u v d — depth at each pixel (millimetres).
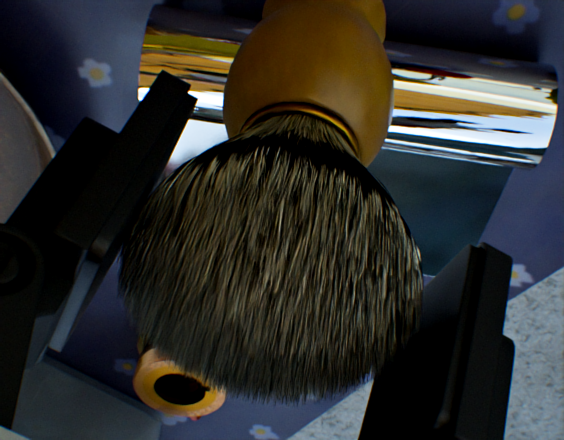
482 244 147
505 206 403
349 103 167
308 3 185
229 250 128
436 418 122
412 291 135
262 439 540
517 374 1651
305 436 1835
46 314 114
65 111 386
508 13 339
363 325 138
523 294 1509
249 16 349
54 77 375
